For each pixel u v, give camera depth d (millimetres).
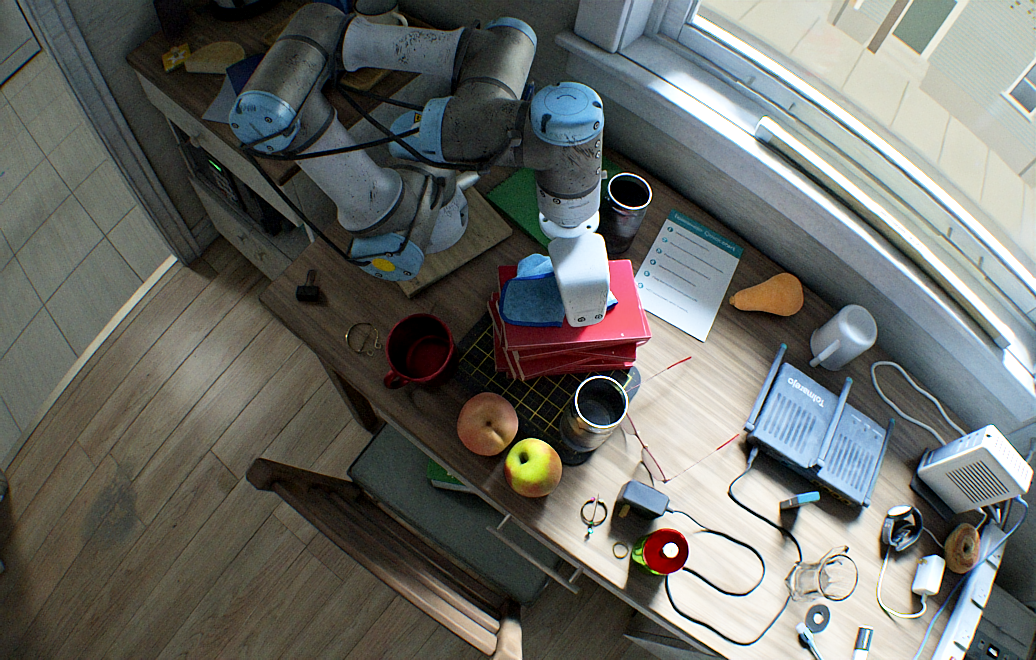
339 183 620
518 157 524
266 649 1280
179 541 1346
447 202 847
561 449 826
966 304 776
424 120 517
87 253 1619
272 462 689
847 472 831
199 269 1655
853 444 850
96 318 1541
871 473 835
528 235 953
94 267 1604
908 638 766
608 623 1429
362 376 833
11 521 1244
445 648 1355
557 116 484
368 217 662
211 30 1014
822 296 1011
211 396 1515
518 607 992
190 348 1557
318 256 896
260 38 1011
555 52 971
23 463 1321
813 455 835
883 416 914
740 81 849
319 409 1549
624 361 813
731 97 882
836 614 775
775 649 748
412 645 1347
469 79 535
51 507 1295
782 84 839
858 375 937
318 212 1053
